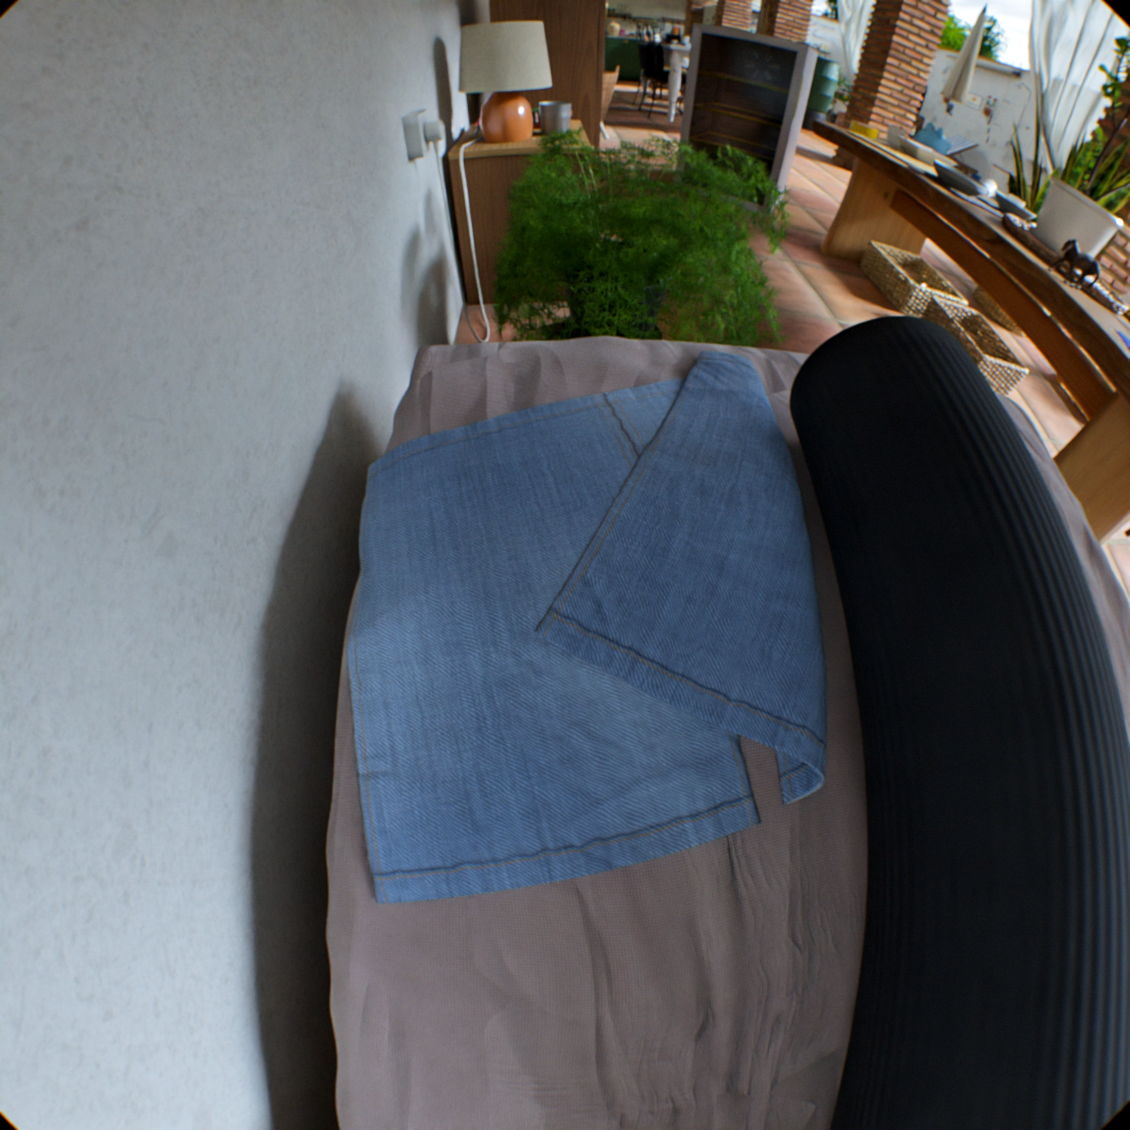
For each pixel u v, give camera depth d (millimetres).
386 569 305
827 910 197
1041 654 130
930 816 144
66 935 101
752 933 195
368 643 274
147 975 139
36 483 132
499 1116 142
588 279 784
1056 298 534
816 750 217
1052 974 71
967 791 133
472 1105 146
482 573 295
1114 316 526
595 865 214
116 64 91
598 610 280
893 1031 110
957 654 156
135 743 191
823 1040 157
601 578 290
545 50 653
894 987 123
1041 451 390
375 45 379
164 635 230
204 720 260
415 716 259
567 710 256
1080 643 124
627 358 407
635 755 239
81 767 147
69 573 156
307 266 380
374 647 273
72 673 153
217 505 289
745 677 251
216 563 289
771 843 219
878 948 146
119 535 193
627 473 330
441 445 359
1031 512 155
